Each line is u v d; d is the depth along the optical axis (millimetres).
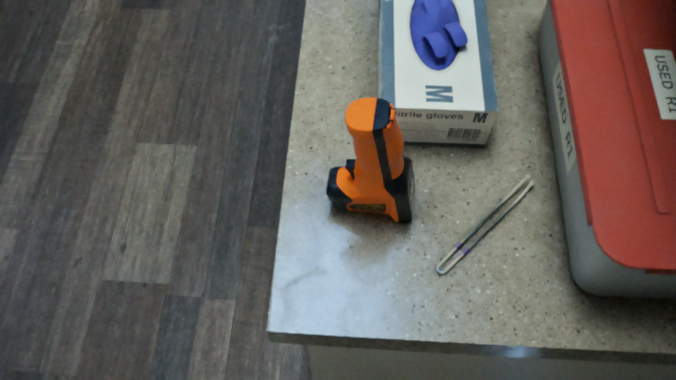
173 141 1825
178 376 1486
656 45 644
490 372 700
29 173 1770
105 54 1994
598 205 549
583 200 602
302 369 1496
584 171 567
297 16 2077
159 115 1872
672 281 578
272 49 2004
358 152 579
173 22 2064
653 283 585
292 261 652
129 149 1811
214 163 1787
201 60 1981
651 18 664
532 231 669
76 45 2014
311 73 778
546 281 641
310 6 836
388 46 708
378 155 573
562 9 669
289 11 2089
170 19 2071
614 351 606
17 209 1711
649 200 551
